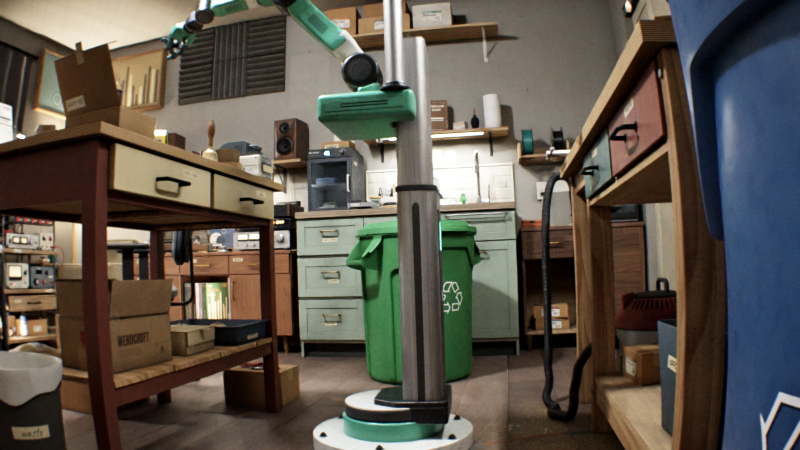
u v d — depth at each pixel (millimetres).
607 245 1670
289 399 2236
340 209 3662
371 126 1687
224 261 3695
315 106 4148
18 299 3107
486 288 3287
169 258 3775
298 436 1772
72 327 1289
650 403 1244
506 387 2417
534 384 2440
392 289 2596
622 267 3293
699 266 751
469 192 3897
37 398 918
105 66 1224
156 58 4381
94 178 1158
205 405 2168
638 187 1257
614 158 1203
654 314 1724
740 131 287
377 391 1803
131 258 2362
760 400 261
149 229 2168
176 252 2510
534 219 3810
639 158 1007
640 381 1438
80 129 1142
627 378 1549
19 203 1215
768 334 259
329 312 3443
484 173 3888
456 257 2638
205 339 1722
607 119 1241
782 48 222
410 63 1674
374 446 1509
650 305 1755
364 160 4050
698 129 360
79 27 3933
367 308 2742
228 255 3756
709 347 739
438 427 1626
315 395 2392
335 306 3434
